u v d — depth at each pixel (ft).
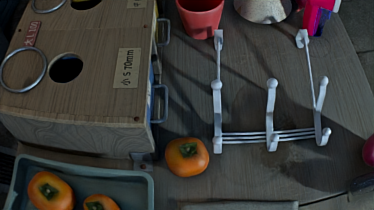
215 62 2.295
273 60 2.274
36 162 1.532
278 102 1.992
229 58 2.317
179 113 1.976
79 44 1.833
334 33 2.435
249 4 2.529
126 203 1.460
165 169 1.665
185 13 2.287
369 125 1.738
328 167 1.564
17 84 1.581
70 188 1.392
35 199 1.222
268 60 2.278
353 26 6.023
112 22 1.973
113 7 2.086
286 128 1.833
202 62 2.301
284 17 2.524
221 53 2.358
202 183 1.585
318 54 2.282
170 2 2.840
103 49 1.798
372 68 5.133
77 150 1.660
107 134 1.497
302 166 1.605
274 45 2.387
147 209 1.432
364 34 5.820
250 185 1.551
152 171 1.647
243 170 1.636
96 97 1.537
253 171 1.624
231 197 1.499
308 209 1.357
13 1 6.804
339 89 2.013
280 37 2.447
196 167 1.547
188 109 1.997
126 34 1.887
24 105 1.470
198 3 2.588
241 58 2.310
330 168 1.555
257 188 1.530
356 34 5.843
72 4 2.552
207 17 2.284
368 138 1.524
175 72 2.240
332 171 1.534
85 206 1.314
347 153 1.612
